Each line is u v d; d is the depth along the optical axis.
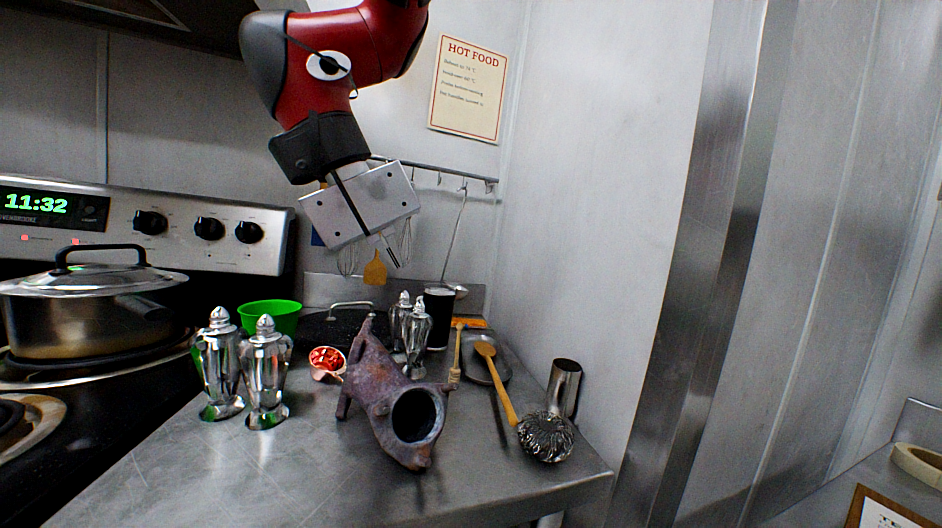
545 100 0.609
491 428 0.352
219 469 0.232
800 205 0.273
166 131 0.546
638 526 0.281
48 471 0.198
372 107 0.679
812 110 0.255
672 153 0.291
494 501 0.249
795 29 0.226
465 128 0.762
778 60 0.222
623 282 0.348
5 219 0.420
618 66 0.383
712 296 0.239
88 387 0.294
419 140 0.732
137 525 0.177
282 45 0.248
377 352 0.342
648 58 0.330
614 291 0.362
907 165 0.374
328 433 0.300
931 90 0.370
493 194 0.828
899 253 0.420
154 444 0.242
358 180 0.320
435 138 0.745
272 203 0.640
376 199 0.333
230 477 0.227
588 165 0.439
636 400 0.309
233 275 0.563
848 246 0.335
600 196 0.406
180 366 0.366
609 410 0.347
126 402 0.284
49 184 0.445
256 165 0.615
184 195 0.527
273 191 0.637
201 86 0.553
